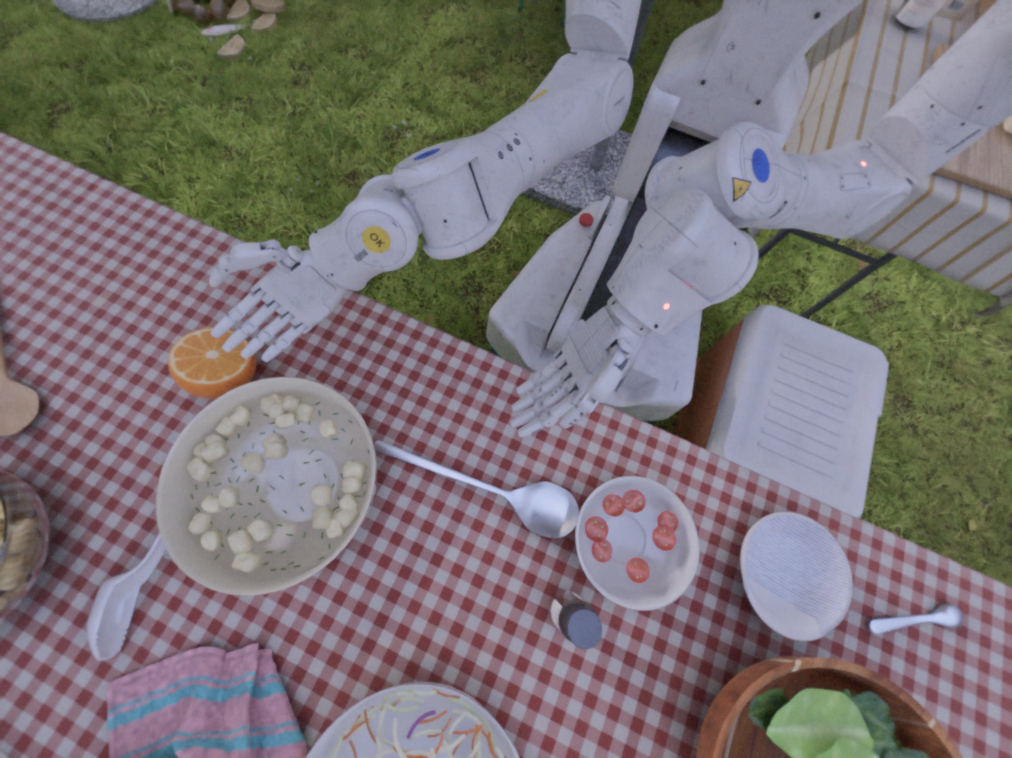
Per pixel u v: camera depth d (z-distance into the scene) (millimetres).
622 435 628
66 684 499
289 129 1734
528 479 600
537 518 578
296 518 566
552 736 502
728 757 488
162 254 696
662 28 2043
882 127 520
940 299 1603
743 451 997
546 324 1088
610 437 626
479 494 591
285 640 523
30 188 729
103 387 619
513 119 485
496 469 603
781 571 567
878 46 954
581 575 562
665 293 394
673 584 520
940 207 831
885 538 595
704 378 1307
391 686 512
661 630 544
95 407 609
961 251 877
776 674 445
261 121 1745
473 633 534
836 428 1032
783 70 503
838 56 1010
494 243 1613
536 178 510
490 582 555
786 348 1099
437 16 2016
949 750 430
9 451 584
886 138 525
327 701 504
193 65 1858
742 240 388
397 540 567
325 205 1637
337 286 500
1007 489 1377
